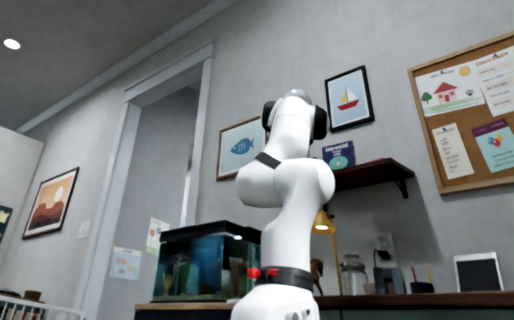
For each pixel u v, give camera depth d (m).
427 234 1.635
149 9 3.941
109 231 3.444
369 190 1.896
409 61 2.073
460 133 1.719
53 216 4.133
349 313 1.206
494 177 1.555
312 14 2.786
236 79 3.050
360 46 2.349
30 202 4.778
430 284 1.467
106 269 3.301
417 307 1.091
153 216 3.909
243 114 2.800
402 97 2.004
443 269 1.540
